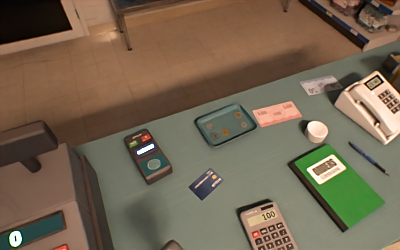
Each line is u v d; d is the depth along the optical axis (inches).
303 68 94.34
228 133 31.96
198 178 28.43
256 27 109.84
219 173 28.88
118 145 30.83
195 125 32.88
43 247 17.63
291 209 26.54
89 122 77.42
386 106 33.22
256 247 23.70
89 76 89.54
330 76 38.96
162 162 27.64
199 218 25.82
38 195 19.17
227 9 118.27
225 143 30.79
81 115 78.98
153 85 87.44
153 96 84.37
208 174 28.74
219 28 108.79
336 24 108.41
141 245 24.17
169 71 91.85
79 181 21.64
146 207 26.38
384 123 30.63
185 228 25.20
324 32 108.74
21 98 82.72
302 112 34.55
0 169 20.39
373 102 31.09
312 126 31.65
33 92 84.42
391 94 34.04
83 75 89.79
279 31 108.41
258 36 105.87
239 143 31.35
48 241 17.80
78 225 18.43
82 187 21.91
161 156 28.20
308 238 24.83
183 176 28.57
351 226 25.04
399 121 32.59
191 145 31.05
